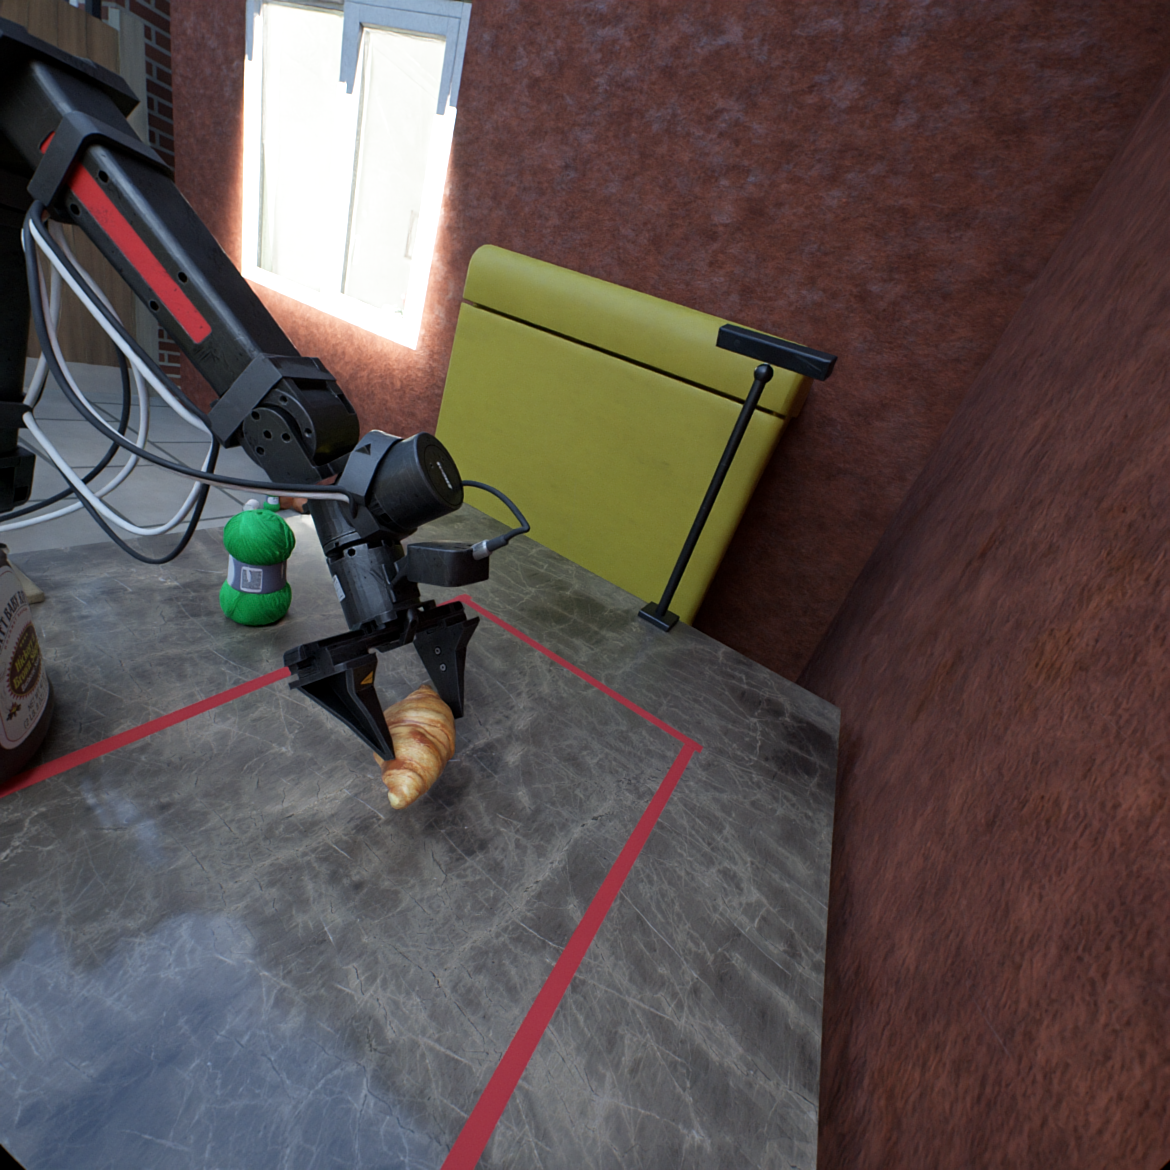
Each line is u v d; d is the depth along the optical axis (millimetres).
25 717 342
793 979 398
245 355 334
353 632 365
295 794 399
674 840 479
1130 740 291
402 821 408
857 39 1346
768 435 1011
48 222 354
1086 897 268
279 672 504
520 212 1882
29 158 304
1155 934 228
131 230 314
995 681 462
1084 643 371
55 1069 246
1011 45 1225
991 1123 257
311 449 350
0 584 320
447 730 394
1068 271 1015
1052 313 958
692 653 820
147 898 313
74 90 303
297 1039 280
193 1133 242
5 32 269
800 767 643
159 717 420
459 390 1270
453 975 327
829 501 1618
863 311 1465
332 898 344
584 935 376
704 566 1133
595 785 509
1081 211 1211
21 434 2283
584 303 1089
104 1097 243
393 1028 296
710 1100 315
